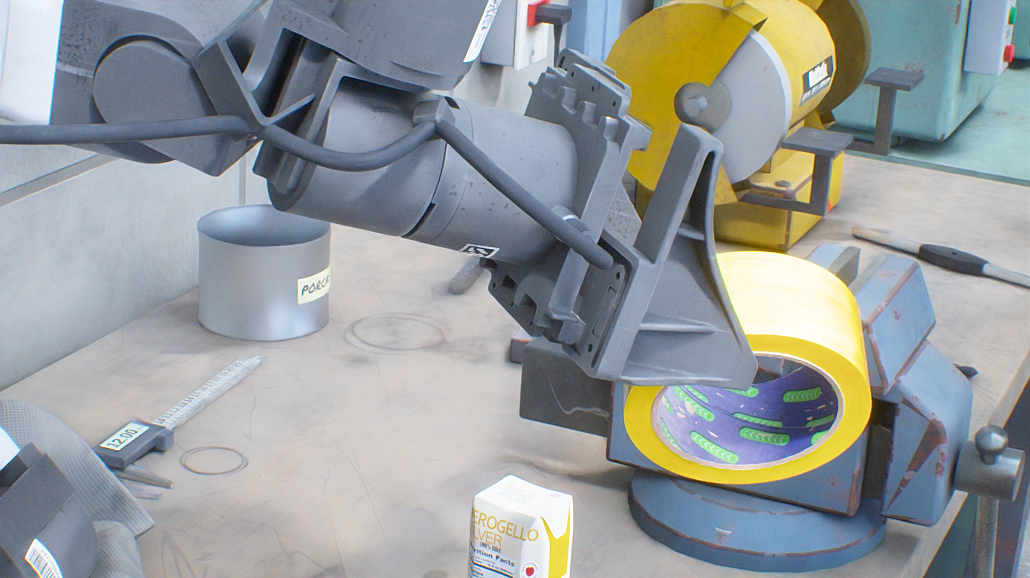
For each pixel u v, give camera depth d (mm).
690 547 1121
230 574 1070
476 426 1284
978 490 1104
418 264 1585
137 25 667
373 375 1357
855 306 805
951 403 1102
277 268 1388
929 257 1659
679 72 1579
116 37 670
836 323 777
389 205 688
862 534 1129
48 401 1279
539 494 957
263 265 1385
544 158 711
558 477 1216
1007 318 1540
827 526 1120
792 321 764
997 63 2255
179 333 1410
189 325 1426
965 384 1134
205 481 1180
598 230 712
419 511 1160
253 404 1296
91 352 1365
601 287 722
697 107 1572
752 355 759
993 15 2240
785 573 1108
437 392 1335
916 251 1675
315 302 1420
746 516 1117
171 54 665
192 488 1170
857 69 1803
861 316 1059
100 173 1414
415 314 1474
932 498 1090
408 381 1350
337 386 1334
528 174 705
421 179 687
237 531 1120
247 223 1473
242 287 1392
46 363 1395
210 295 1410
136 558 1035
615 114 712
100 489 1088
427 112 673
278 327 1405
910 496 1095
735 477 831
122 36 670
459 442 1258
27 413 1060
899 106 2275
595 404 1186
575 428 1197
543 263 726
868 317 1058
